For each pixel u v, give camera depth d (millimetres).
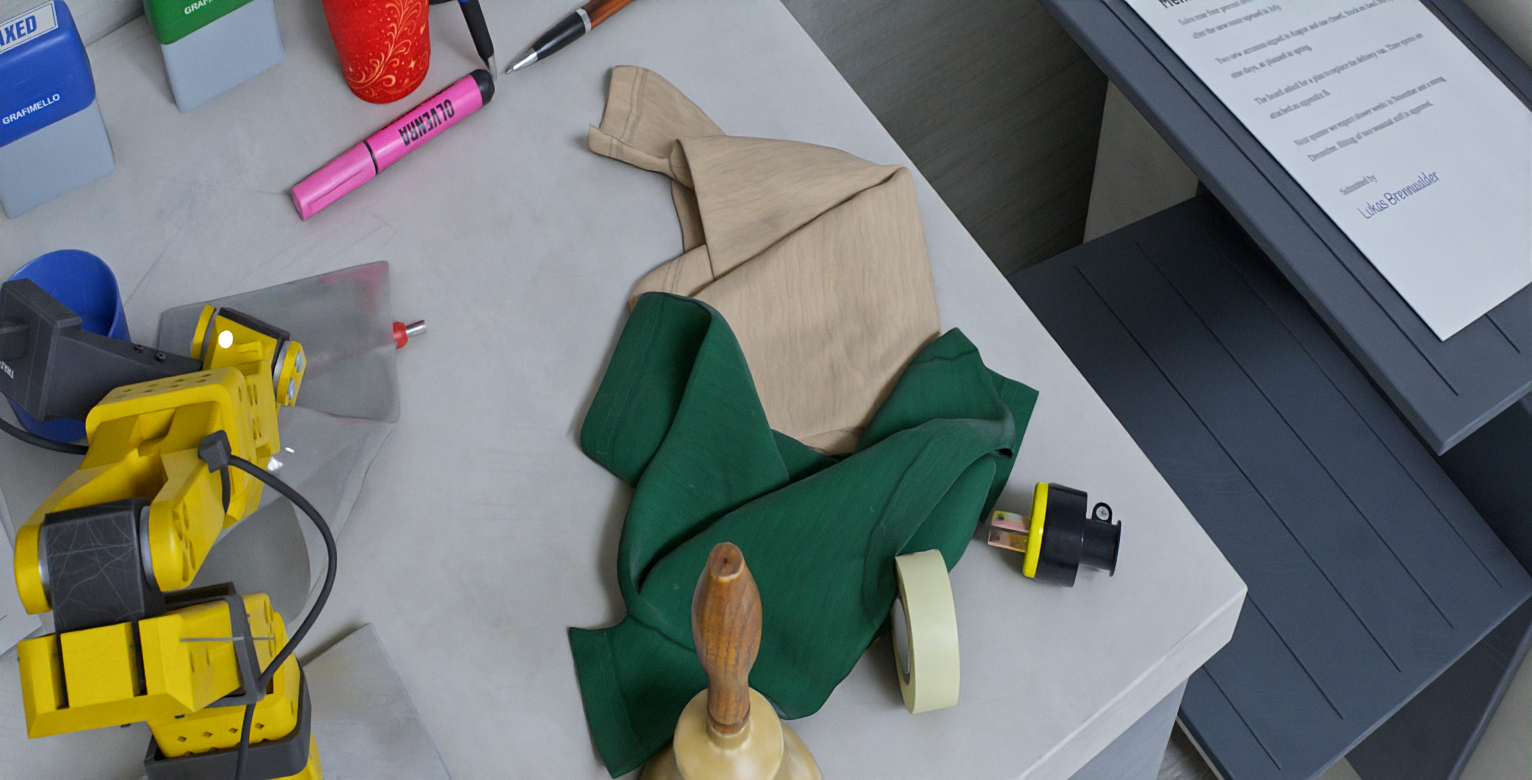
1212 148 842
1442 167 881
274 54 939
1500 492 1110
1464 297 812
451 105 904
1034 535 743
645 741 716
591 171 898
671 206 885
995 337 841
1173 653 750
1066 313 1166
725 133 912
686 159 880
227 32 911
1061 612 760
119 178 899
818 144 908
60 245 874
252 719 591
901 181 857
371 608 760
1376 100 906
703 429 781
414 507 789
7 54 828
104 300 833
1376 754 1350
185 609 490
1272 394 1163
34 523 469
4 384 643
